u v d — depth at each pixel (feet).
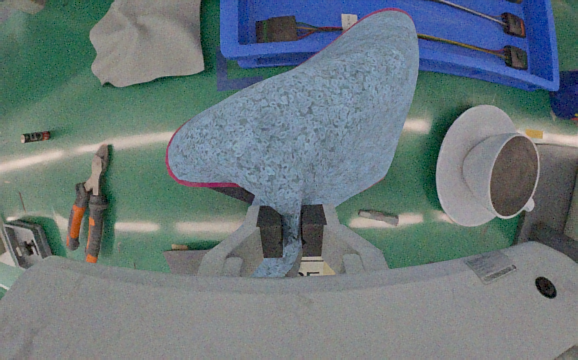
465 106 0.729
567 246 0.588
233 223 0.862
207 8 0.655
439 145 0.773
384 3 0.620
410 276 0.168
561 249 0.621
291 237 0.301
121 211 0.861
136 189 0.833
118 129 0.769
